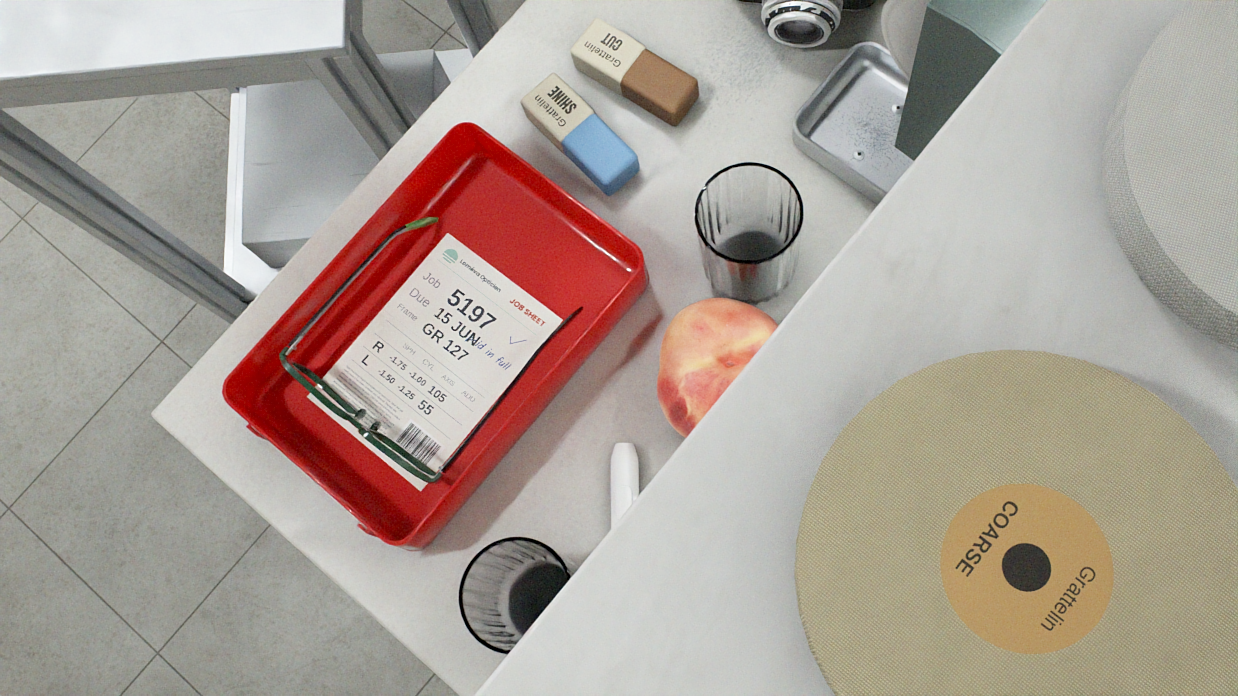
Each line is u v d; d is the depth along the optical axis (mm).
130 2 994
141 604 1700
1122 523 306
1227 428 334
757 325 718
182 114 1896
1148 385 339
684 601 335
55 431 1778
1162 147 331
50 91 1015
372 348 802
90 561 1723
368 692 1640
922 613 305
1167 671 296
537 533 768
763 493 341
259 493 792
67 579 1719
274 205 1564
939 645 303
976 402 318
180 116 1895
